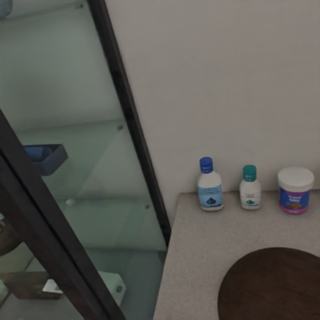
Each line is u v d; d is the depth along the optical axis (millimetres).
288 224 619
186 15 519
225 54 545
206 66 568
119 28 560
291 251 504
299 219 624
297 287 433
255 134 637
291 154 648
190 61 569
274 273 462
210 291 533
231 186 747
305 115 584
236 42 528
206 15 511
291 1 470
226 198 735
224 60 553
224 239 626
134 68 604
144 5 524
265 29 504
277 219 638
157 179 791
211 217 691
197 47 549
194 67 574
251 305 436
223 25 515
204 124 650
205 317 495
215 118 635
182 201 765
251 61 543
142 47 573
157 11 525
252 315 426
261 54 531
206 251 611
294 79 545
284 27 496
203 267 579
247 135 643
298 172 616
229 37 525
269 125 616
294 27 492
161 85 614
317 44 500
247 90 579
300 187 582
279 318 406
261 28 504
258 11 489
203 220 689
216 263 580
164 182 793
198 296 530
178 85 606
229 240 621
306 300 415
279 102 580
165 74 597
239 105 603
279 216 644
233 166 705
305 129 603
